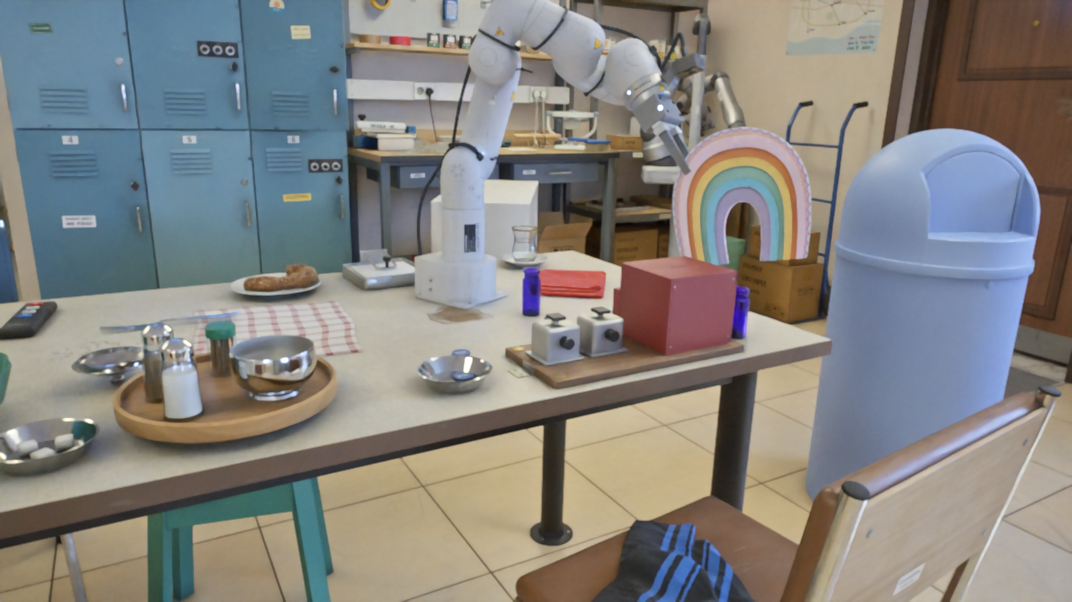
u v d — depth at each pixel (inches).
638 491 83.89
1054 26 124.24
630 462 90.64
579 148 152.41
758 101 173.39
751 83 174.65
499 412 34.86
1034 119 128.72
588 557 40.41
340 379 37.95
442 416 33.81
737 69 178.03
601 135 178.23
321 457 30.80
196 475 28.35
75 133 109.43
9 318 46.72
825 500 22.44
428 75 152.89
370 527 75.54
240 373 31.49
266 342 34.55
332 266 134.09
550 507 73.20
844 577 23.49
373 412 34.05
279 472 30.03
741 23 175.27
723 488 49.91
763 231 46.23
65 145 109.17
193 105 116.36
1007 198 70.26
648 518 78.46
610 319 41.25
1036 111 128.30
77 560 57.54
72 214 111.74
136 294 53.01
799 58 161.74
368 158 133.08
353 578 67.45
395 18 145.33
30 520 25.80
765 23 168.93
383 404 34.97
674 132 48.60
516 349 41.61
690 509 45.48
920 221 67.60
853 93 150.96
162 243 118.97
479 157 50.94
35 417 32.67
